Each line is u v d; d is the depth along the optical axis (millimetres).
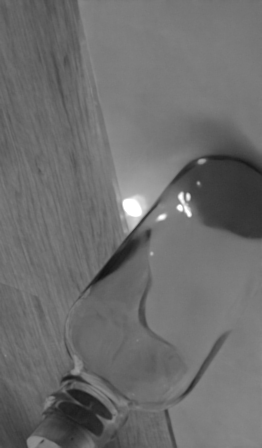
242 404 378
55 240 1894
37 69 1578
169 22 266
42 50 1541
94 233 1806
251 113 272
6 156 1793
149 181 317
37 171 1771
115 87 296
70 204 1785
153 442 2248
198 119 285
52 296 2047
